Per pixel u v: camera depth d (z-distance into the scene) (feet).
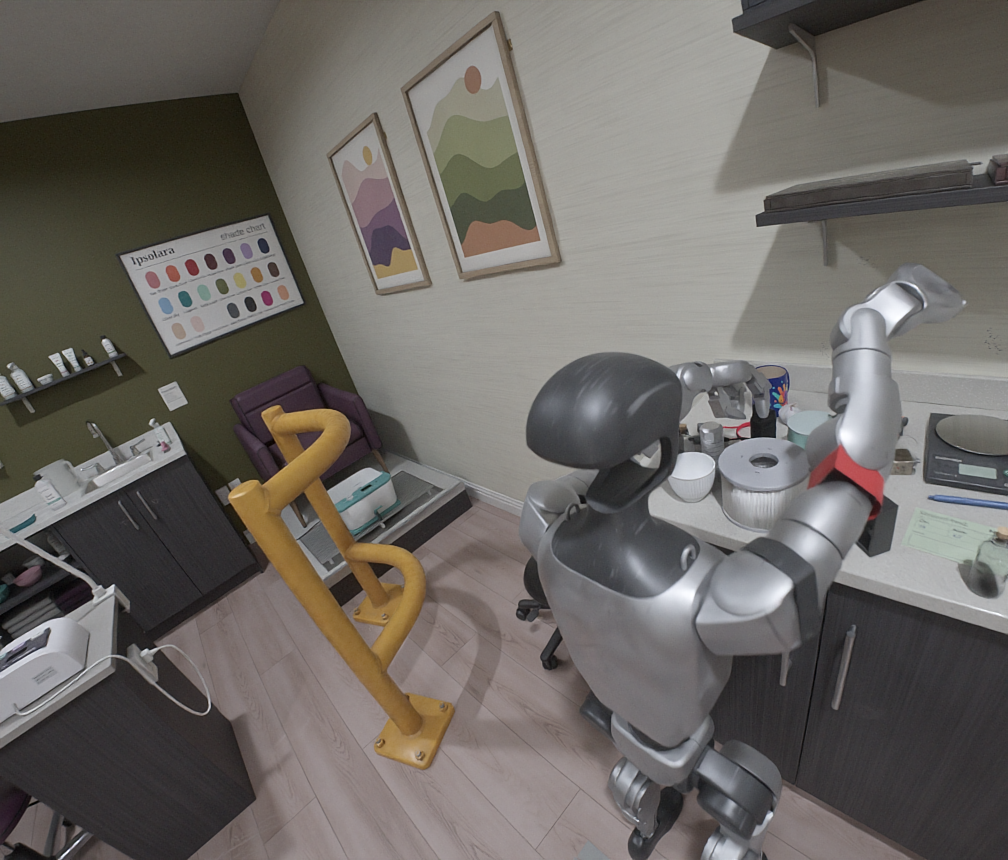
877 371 1.328
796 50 2.422
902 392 2.911
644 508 1.343
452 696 4.991
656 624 1.225
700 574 1.255
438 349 7.171
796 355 3.404
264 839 3.856
